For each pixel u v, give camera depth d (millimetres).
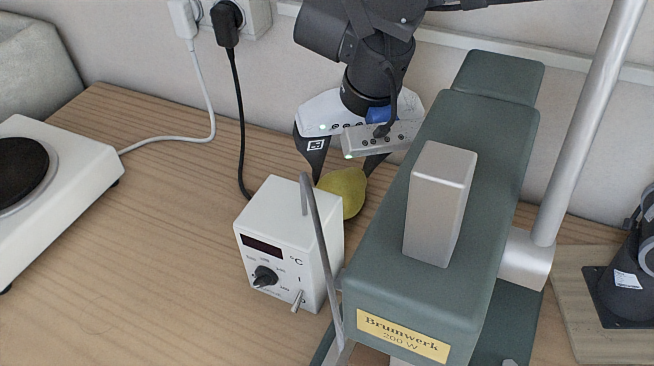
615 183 584
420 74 603
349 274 244
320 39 447
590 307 536
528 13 495
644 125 520
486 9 511
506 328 499
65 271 619
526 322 503
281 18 638
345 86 488
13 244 580
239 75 748
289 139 774
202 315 566
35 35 826
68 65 896
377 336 265
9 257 580
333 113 503
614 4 213
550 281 573
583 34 485
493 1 363
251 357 528
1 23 868
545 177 624
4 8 907
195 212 677
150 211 683
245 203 684
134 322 564
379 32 448
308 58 664
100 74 914
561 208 256
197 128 805
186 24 624
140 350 539
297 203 512
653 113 507
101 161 670
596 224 627
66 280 609
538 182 635
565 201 254
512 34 517
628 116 521
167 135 797
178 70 805
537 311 511
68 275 614
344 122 517
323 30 442
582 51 497
